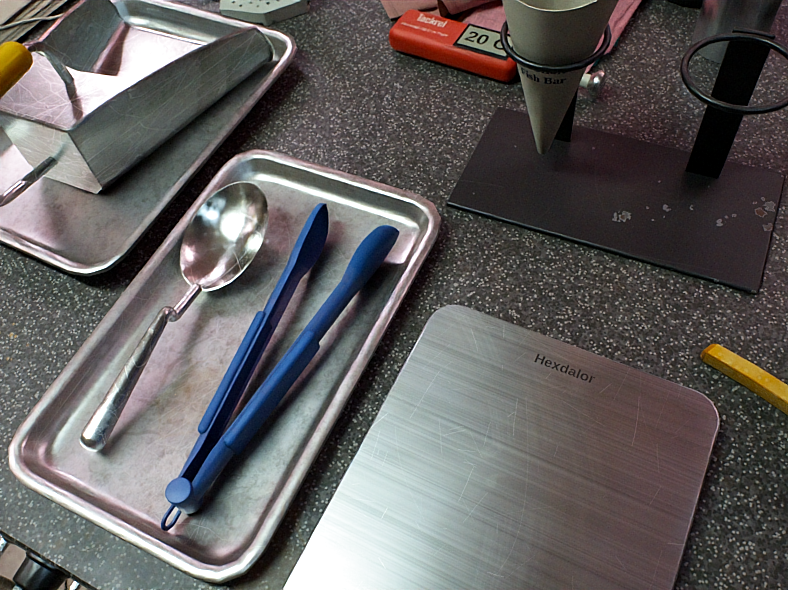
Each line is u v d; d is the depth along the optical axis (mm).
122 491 485
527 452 456
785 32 671
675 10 703
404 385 490
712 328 511
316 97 685
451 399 481
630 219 564
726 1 611
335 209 603
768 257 539
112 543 468
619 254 550
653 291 533
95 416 494
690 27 688
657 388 471
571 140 616
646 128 622
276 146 654
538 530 429
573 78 497
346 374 500
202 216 584
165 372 533
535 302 537
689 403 464
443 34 678
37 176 606
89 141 591
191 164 616
